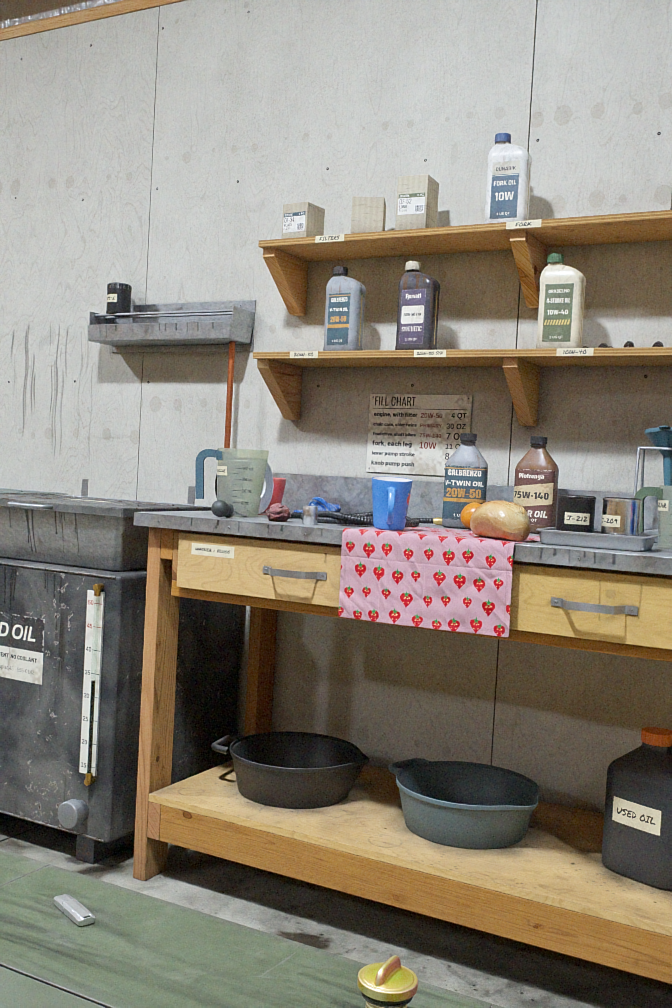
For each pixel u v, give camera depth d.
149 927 1.013
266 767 2.345
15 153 3.397
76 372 3.273
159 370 3.110
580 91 2.480
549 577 1.926
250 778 2.386
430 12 2.669
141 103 3.137
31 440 3.370
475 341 2.615
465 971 2.069
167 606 2.434
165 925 1.019
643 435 2.413
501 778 2.420
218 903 2.327
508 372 2.393
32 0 3.601
